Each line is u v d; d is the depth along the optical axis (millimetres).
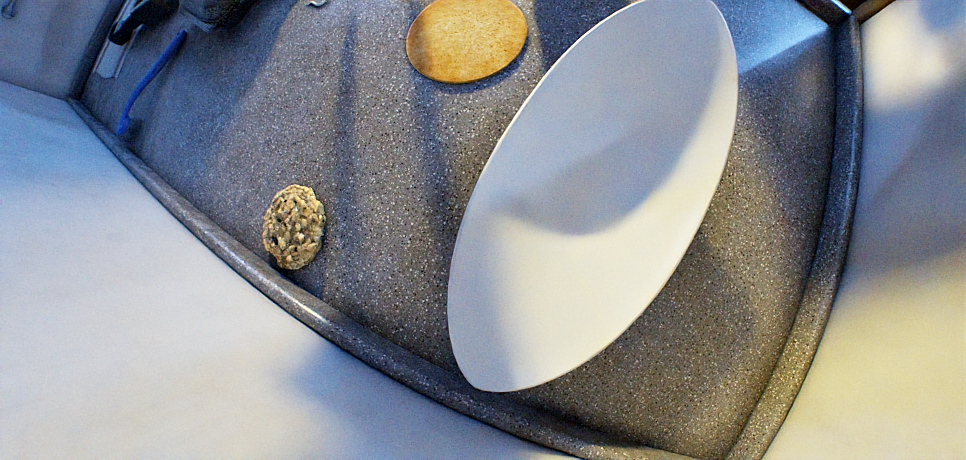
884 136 153
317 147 263
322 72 266
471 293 199
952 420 55
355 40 263
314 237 250
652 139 219
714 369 225
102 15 329
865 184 174
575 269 214
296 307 226
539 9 247
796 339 203
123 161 268
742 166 226
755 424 204
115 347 83
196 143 285
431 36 252
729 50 172
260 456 94
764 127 224
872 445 98
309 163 263
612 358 234
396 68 258
